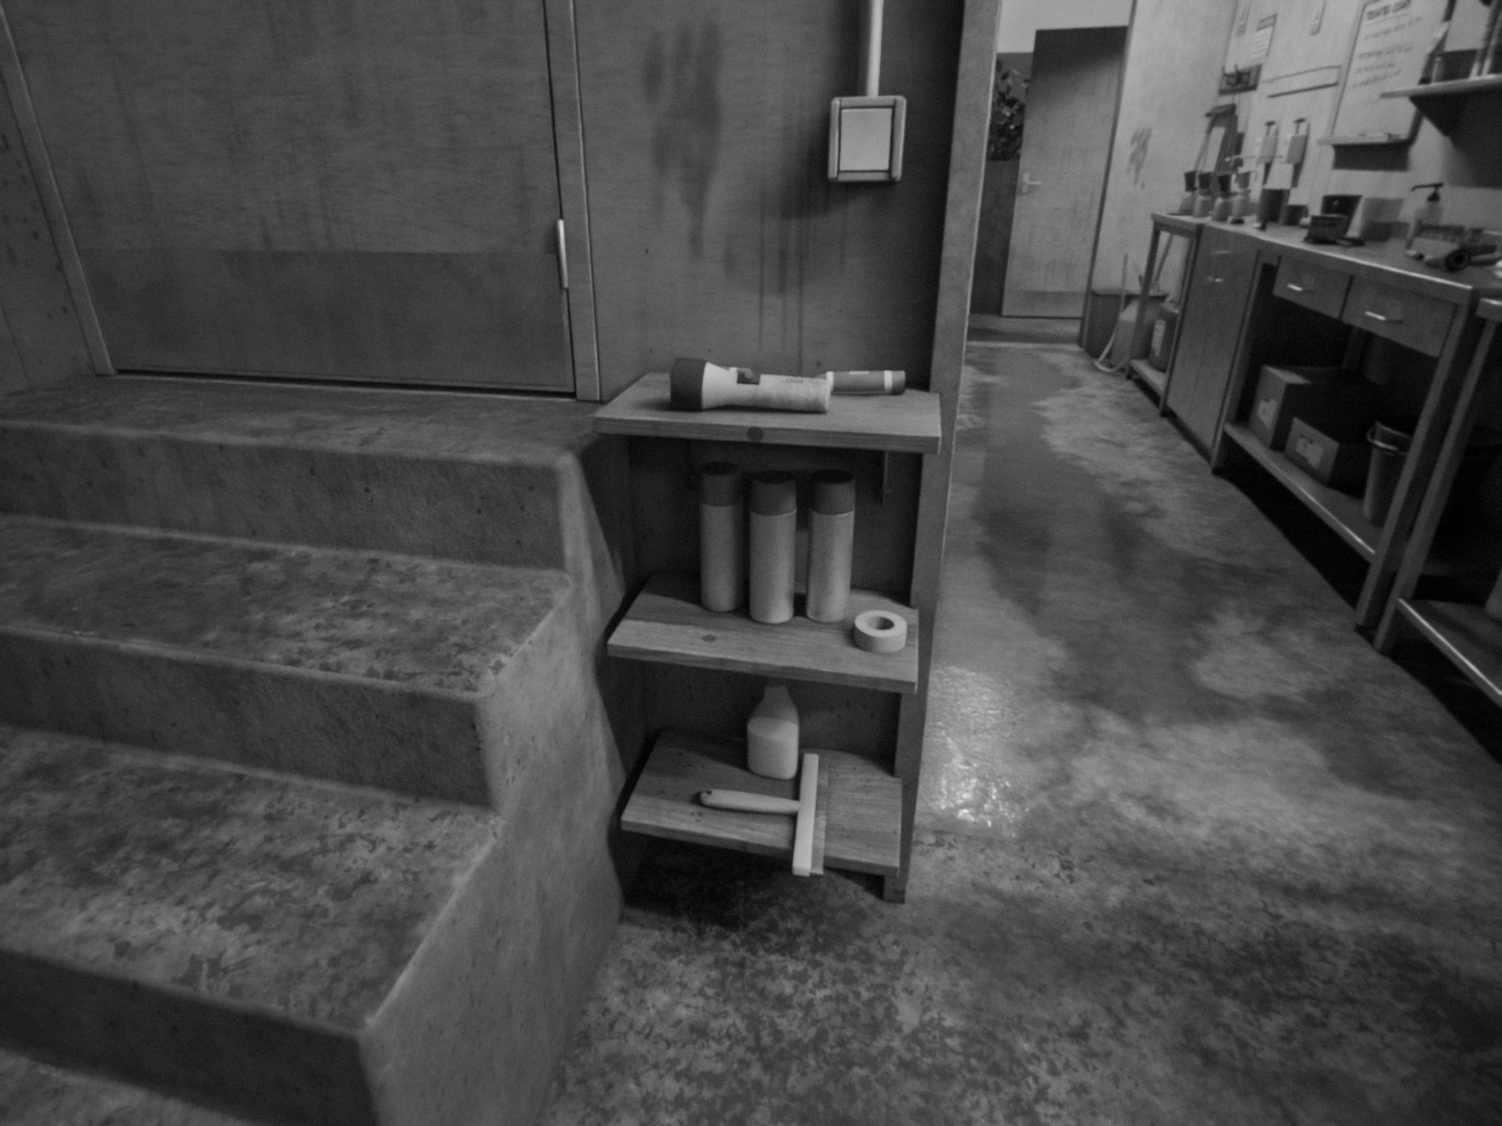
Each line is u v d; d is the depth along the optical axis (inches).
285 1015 29.16
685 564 53.38
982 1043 48.50
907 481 47.68
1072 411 168.47
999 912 56.90
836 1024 49.70
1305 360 127.36
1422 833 62.95
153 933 31.94
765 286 45.30
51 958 31.49
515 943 39.68
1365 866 60.12
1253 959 53.31
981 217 263.77
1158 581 100.76
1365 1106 45.00
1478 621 78.79
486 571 44.36
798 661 43.62
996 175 258.18
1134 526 115.80
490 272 48.77
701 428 39.34
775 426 38.46
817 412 40.37
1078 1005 50.59
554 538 42.83
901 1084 46.42
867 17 38.44
